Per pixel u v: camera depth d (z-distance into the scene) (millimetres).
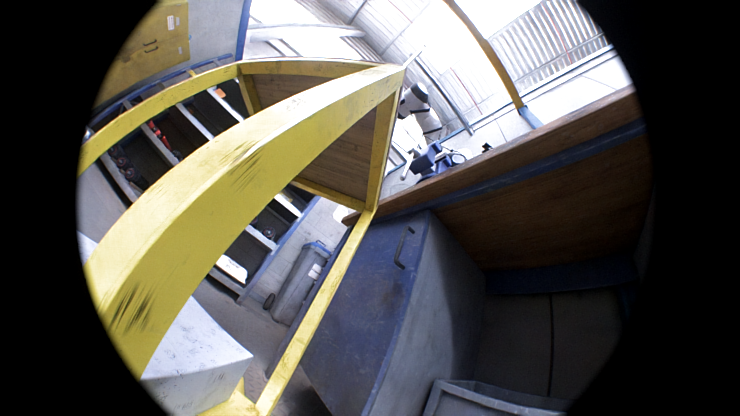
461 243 660
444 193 513
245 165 55
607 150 195
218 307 802
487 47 1167
